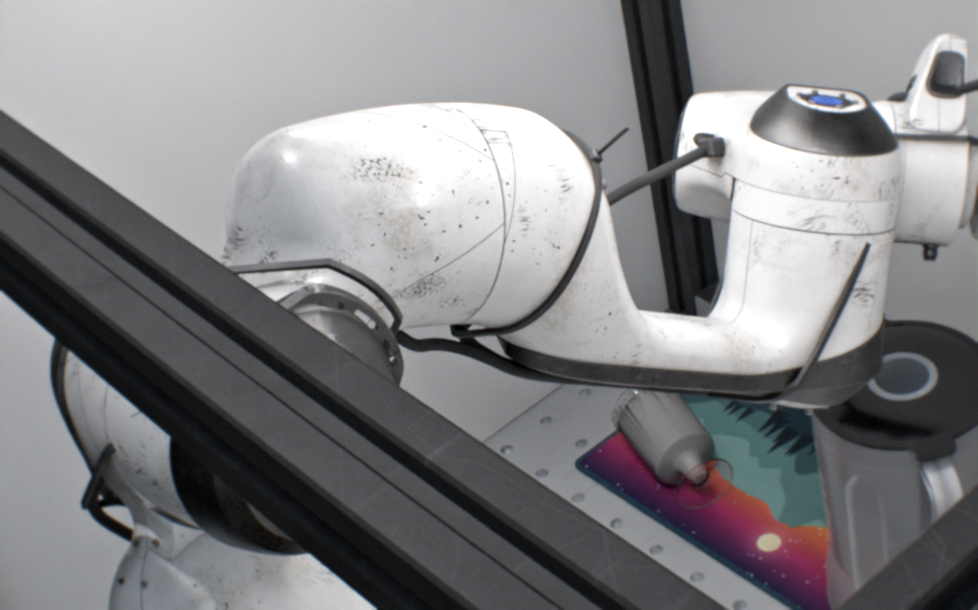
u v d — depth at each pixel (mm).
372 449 494
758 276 1036
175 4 1357
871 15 1469
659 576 427
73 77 1323
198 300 548
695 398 1771
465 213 854
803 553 1588
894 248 1607
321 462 480
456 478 466
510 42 1597
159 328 538
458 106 896
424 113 877
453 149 861
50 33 1296
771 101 1051
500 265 873
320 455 482
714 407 1756
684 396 1776
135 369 566
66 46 1309
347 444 497
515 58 1608
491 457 470
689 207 1130
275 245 831
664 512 1658
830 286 1023
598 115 1706
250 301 541
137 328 540
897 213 1107
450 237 851
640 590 425
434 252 849
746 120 1075
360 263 833
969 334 1586
